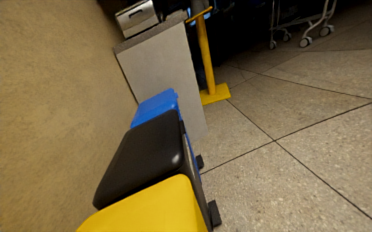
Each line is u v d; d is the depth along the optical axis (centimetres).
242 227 60.6
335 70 122.6
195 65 403.6
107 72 70.4
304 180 66.2
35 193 29.6
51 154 33.9
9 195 26.6
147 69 89.9
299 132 86.9
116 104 69.4
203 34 148.6
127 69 87.9
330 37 177.1
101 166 47.4
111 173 34.9
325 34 184.4
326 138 78.5
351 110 87.3
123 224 22.2
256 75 177.0
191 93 101.8
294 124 93.0
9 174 27.3
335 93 102.1
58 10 51.8
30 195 28.9
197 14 136.0
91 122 48.8
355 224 52.6
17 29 36.7
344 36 164.7
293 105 107.5
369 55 122.1
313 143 78.5
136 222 21.5
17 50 34.9
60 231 31.8
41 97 35.9
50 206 31.2
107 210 26.6
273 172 73.5
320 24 229.1
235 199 70.0
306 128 87.5
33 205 28.9
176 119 46.6
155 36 83.2
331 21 218.9
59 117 38.4
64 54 47.1
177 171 31.1
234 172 81.7
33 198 29.1
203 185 83.0
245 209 65.2
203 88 218.8
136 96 95.8
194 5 135.4
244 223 61.4
